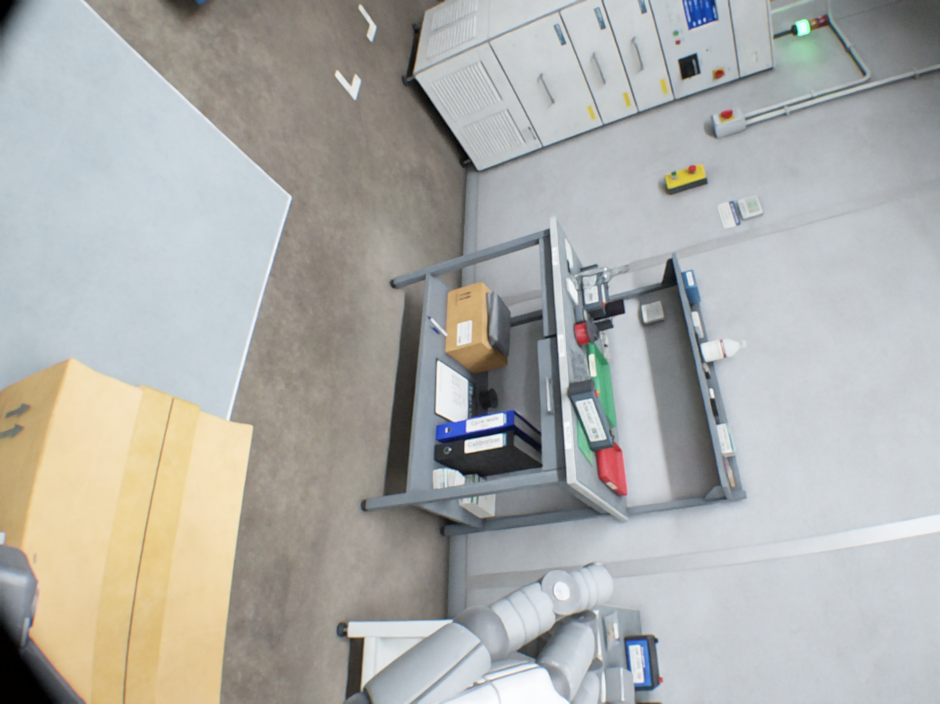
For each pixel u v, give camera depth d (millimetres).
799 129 2492
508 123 2997
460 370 2222
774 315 2105
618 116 2981
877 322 1920
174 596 304
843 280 2053
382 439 1947
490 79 2780
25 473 253
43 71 380
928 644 1395
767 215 2338
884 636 1458
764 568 1695
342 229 2020
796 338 2023
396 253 2348
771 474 1829
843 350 1927
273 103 1796
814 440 1822
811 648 1526
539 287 2673
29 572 85
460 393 2166
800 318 2054
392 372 2106
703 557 1787
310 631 1415
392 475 1950
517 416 1891
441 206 2900
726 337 2144
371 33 2592
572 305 1899
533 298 2650
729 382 2050
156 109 491
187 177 514
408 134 2730
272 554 1373
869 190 2188
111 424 296
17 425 275
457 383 2163
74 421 275
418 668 152
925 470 1626
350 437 1788
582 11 2461
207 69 1531
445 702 145
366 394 1923
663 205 2605
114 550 277
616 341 2342
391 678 149
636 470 2032
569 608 193
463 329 2150
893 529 1586
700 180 2536
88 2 1158
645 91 2847
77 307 384
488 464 1939
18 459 261
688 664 1645
